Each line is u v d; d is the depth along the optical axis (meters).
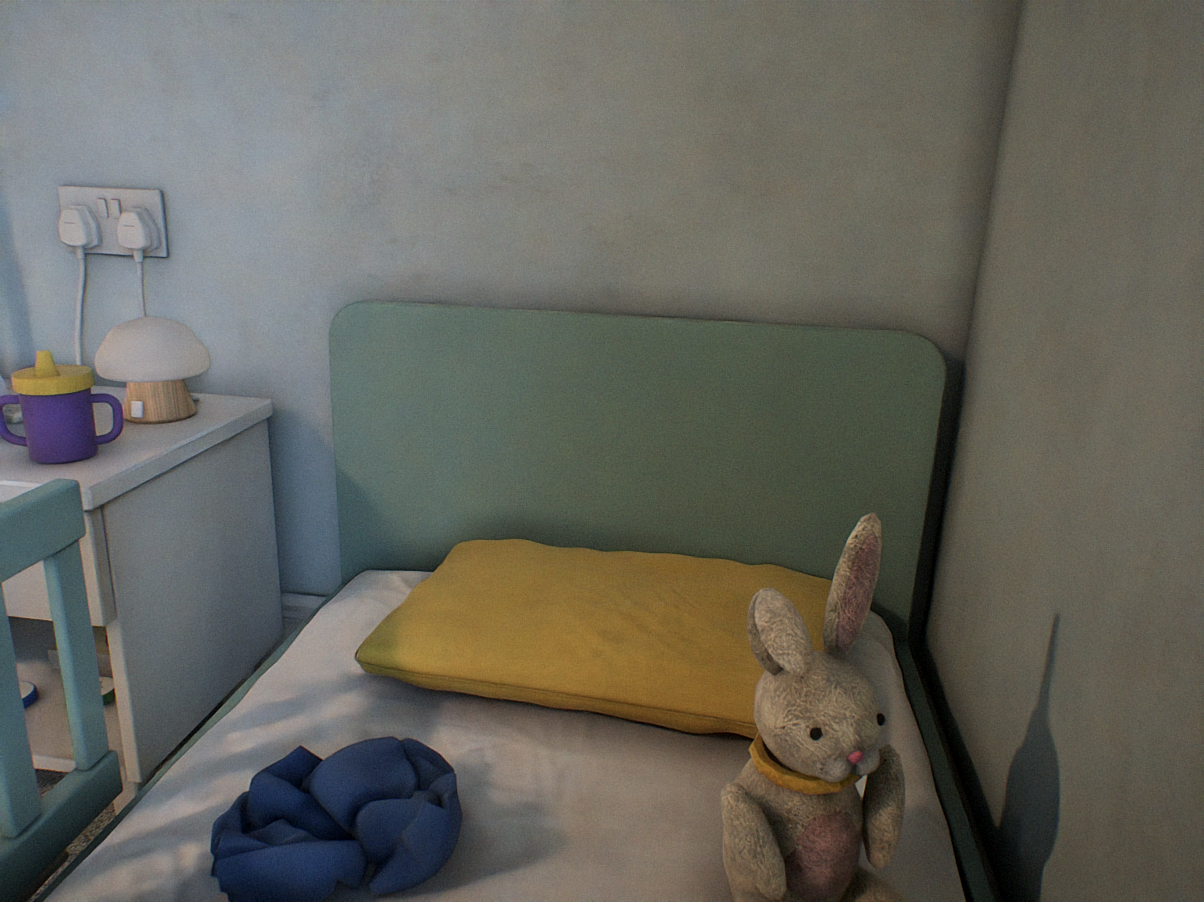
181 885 0.691
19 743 0.712
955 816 0.860
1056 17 0.875
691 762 0.841
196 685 1.129
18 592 0.955
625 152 1.106
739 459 1.143
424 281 1.191
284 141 1.166
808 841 0.612
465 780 0.812
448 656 0.903
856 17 1.027
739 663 0.874
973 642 0.986
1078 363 0.751
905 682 1.084
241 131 1.170
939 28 1.017
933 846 0.751
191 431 1.085
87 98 1.189
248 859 0.642
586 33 1.074
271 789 0.727
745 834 0.596
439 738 0.865
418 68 1.115
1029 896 0.766
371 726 0.881
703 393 1.125
